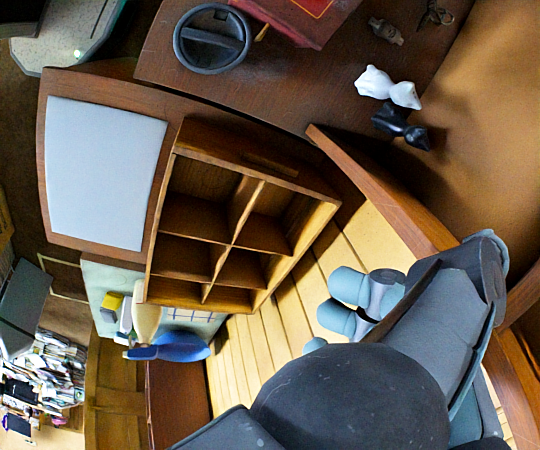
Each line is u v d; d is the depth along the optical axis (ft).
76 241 1.612
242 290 2.153
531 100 0.472
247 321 2.552
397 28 0.781
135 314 1.805
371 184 0.684
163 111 1.205
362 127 1.154
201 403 3.033
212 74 0.754
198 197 1.640
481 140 0.739
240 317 2.729
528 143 0.522
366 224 1.401
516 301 0.266
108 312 2.291
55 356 6.416
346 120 1.110
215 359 3.227
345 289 0.306
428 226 0.608
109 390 4.506
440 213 0.915
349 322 0.332
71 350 7.146
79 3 1.178
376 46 0.849
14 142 2.394
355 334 0.327
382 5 0.695
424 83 1.010
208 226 1.459
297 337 1.730
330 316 0.350
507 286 0.568
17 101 1.991
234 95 0.918
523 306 0.249
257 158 1.128
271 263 1.903
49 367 6.341
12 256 3.713
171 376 3.166
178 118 1.261
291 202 1.830
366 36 0.810
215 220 1.538
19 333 2.930
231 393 2.516
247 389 2.200
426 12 0.698
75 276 4.956
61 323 6.305
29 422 4.433
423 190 1.017
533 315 0.434
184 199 1.546
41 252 4.128
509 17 0.422
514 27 0.423
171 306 1.682
